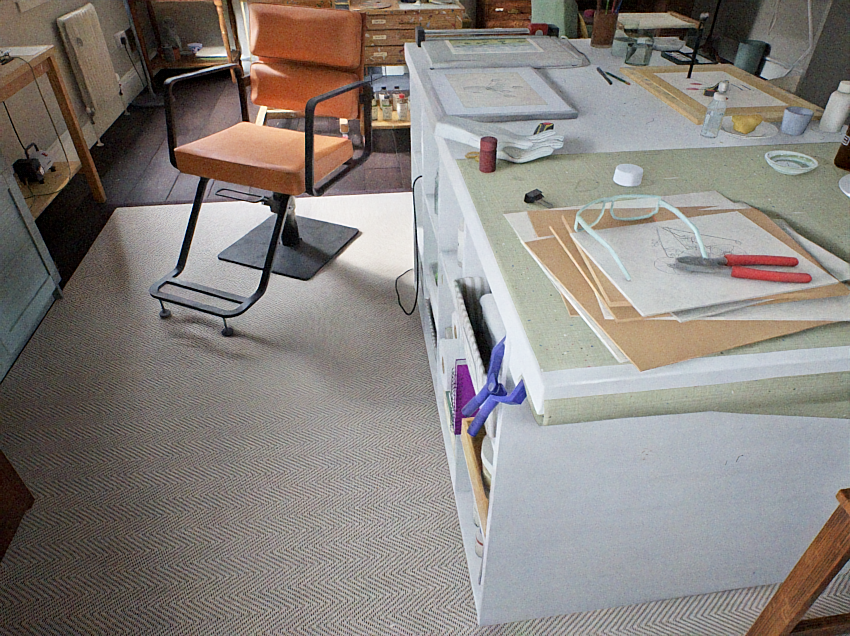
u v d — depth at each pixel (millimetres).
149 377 1992
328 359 2075
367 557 1477
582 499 1086
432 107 1459
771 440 1059
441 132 1177
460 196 1124
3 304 1948
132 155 3552
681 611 1377
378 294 2399
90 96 3554
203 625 1339
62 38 3350
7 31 2890
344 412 1872
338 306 2330
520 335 752
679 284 768
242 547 1495
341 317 2272
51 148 3193
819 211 1024
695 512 1173
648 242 856
